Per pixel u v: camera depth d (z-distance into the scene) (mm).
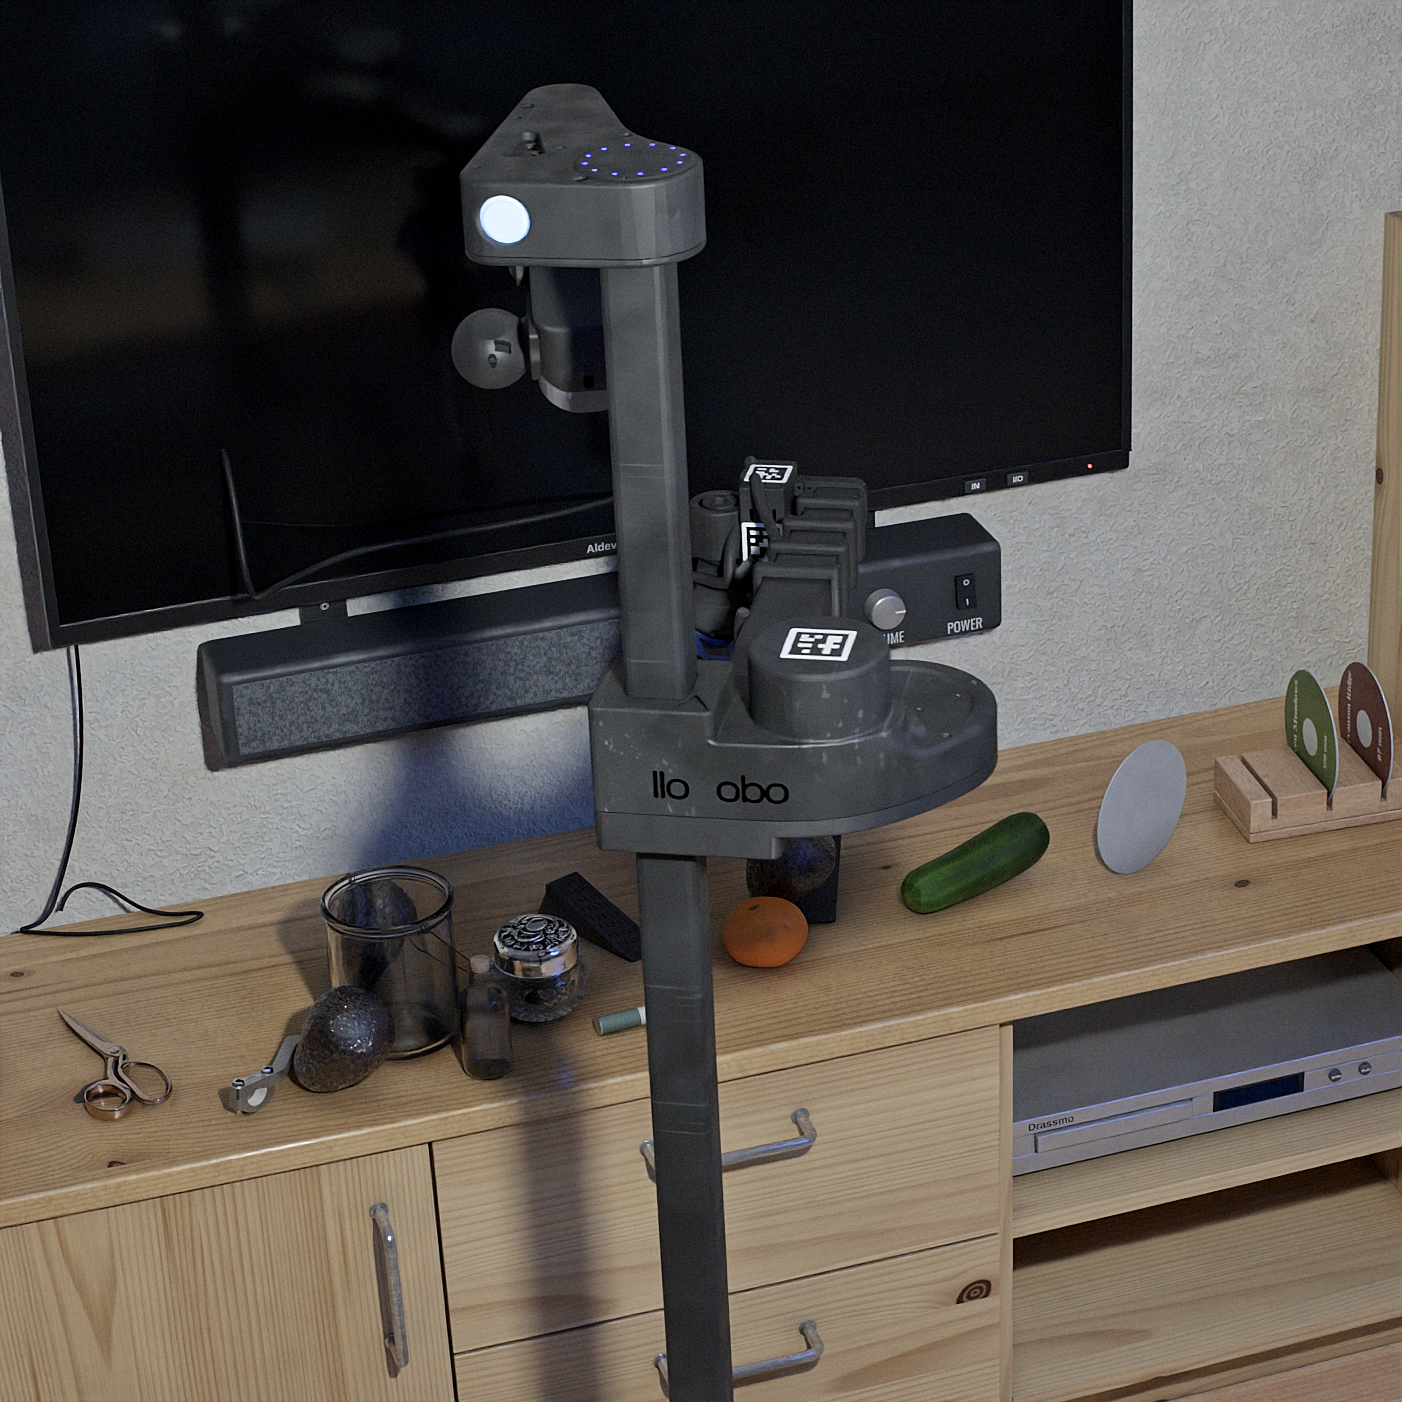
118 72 2613
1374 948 3216
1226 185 3034
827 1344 2884
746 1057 2722
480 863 3014
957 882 2886
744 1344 2857
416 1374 2767
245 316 2728
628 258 1887
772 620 2207
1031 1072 3026
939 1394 2946
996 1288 2915
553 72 2721
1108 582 3170
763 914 2816
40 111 2607
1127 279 2954
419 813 3052
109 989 2846
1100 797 3072
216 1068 2729
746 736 2018
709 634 2420
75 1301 2639
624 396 1942
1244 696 3271
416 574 2870
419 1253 2718
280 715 2861
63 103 2610
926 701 2102
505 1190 2717
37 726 2904
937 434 2964
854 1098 2783
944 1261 2884
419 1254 2718
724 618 2421
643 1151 2740
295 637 2894
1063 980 2794
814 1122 2781
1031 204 2898
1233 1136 3030
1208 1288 3130
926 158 2851
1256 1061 3023
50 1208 2586
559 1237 2753
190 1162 2610
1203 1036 3065
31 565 2842
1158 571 3182
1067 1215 2946
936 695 2109
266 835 3014
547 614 2913
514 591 2958
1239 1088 3015
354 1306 2720
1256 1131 3035
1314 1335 3081
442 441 2826
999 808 3062
